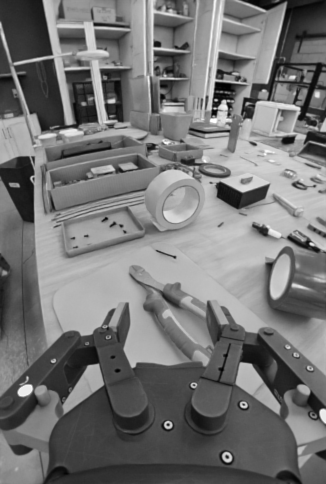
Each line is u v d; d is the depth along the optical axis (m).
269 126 1.173
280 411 0.070
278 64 1.564
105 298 0.285
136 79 1.043
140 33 1.908
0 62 2.058
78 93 2.533
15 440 0.060
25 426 0.061
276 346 0.090
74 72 2.489
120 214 0.443
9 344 0.932
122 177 0.490
